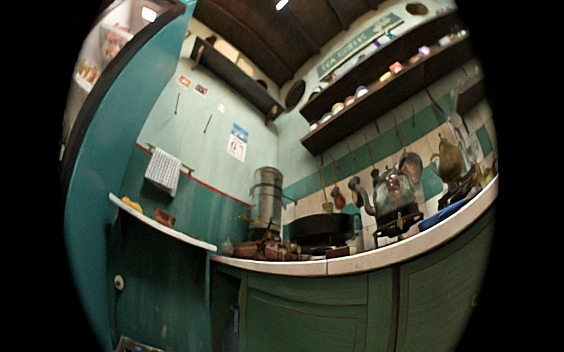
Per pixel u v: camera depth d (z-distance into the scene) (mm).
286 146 1630
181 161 900
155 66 514
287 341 291
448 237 90
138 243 524
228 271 699
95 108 124
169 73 795
